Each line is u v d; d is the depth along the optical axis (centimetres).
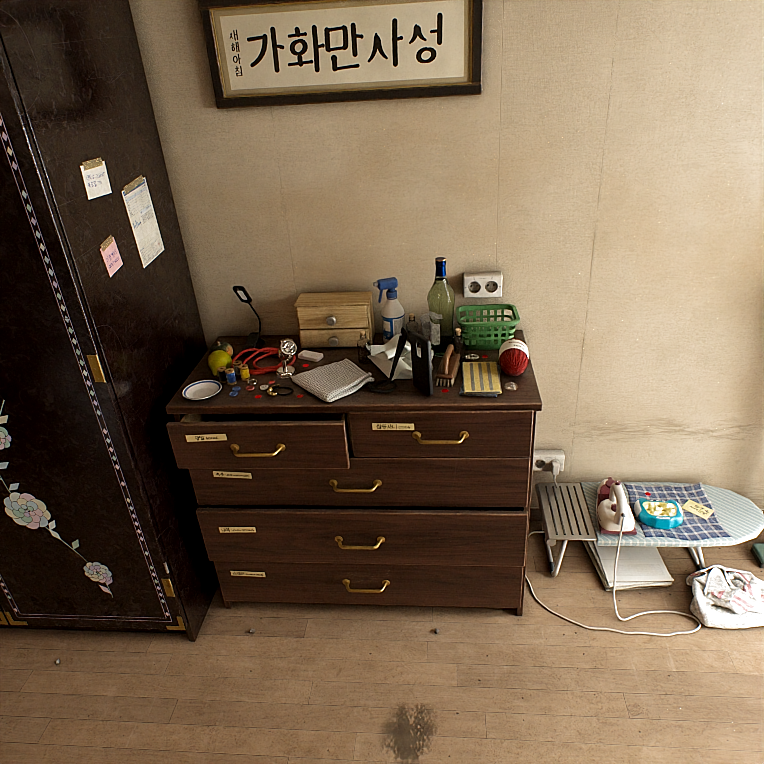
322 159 179.0
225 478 179.0
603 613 198.5
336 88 168.1
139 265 166.1
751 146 167.6
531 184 177.4
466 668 184.4
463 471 170.4
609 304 193.1
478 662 185.9
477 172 177.1
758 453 215.1
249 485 179.5
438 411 161.8
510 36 159.8
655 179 173.9
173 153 181.8
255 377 181.3
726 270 184.7
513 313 188.2
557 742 163.6
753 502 225.5
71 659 196.0
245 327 208.1
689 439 214.7
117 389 154.2
